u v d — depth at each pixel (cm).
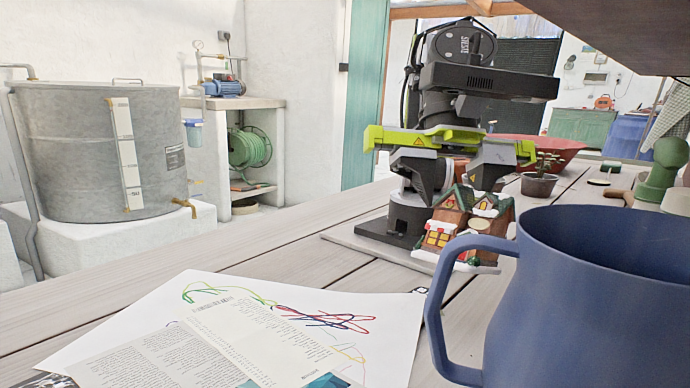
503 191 102.5
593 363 20.5
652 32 32.7
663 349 19.1
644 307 18.4
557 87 39.6
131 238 185.3
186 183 214.1
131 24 230.2
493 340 26.1
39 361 36.6
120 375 35.1
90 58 219.0
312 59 267.1
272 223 73.4
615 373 20.0
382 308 46.1
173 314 44.4
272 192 313.6
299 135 292.2
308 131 286.7
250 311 45.5
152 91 177.0
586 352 20.6
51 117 163.9
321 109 275.3
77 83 176.7
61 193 177.2
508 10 363.9
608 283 18.8
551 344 21.8
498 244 24.4
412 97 68.1
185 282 51.3
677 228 26.9
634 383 19.8
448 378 28.6
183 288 49.9
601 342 20.1
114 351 38.0
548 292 21.7
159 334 40.9
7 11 187.3
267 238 66.5
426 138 45.2
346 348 40.0
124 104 169.8
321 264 58.1
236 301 47.4
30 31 195.9
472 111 42.7
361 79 288.8
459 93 39.7
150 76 246.7
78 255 170.0
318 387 34.8
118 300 46.8
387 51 441.4
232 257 59.1
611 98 661.3
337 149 287.1
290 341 40.6
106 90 164.3
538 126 733.1
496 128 773.9
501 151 45.4
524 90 39.0
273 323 43.2
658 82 623.4
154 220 192.5
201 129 259.4
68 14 205.8
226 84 263.1
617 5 22.9
